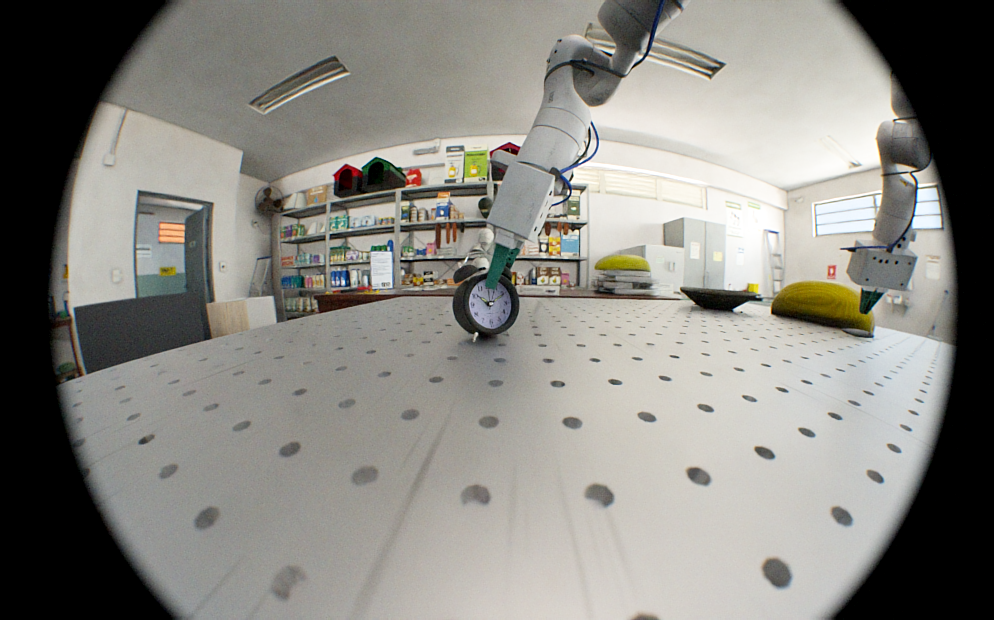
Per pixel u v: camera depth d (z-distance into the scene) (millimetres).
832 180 1280
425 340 280
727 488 54
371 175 2351
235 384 115
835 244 1463
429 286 2493
